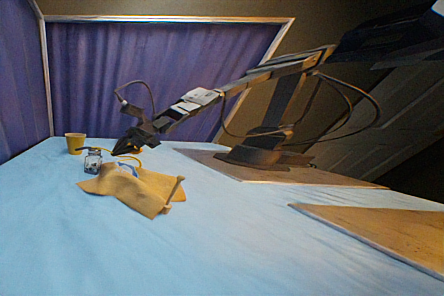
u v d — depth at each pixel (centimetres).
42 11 73.8
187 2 69.7
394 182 123.0
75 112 89.6
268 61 37.0
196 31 66.5
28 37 61.0
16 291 14.4
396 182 122.9
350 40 14.9
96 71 77.0
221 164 51.5
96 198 30.2
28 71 64.2
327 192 35.9
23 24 56.6
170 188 31.1
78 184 35.1
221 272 16.7
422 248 19.9
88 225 23.0
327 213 26.7
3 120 49.7
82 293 14.4
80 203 28.4
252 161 50.5
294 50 77.8
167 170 46.4
